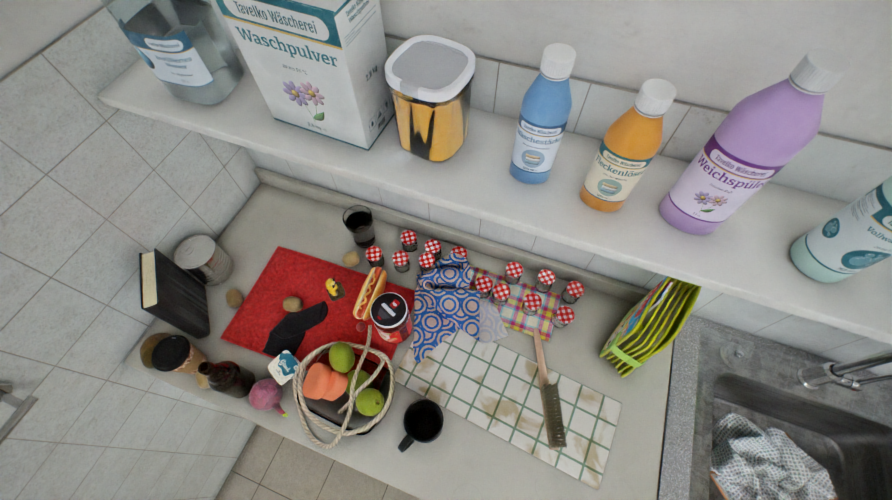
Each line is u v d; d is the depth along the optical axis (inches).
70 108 29.44
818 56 15.24
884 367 37.51
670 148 26.44
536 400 37.75
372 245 46.48
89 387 37.73
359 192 46.03
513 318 41.72
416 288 42.74
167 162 38.19
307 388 36.00
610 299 42.79
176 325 37.62
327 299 43.03
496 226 41.57
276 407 36.19
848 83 20.01
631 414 37.13
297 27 20.87
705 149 19.98
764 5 18.65
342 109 24.83
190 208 42.37
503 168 26.47
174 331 41.65
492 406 37.53
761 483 38.48
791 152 17.55
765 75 21.06
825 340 37.37
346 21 20.27
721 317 40.42
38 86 27.30
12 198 27.84
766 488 38.30
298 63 23.08
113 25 30.41
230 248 46.53
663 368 39.16
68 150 30.14
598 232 23.92
